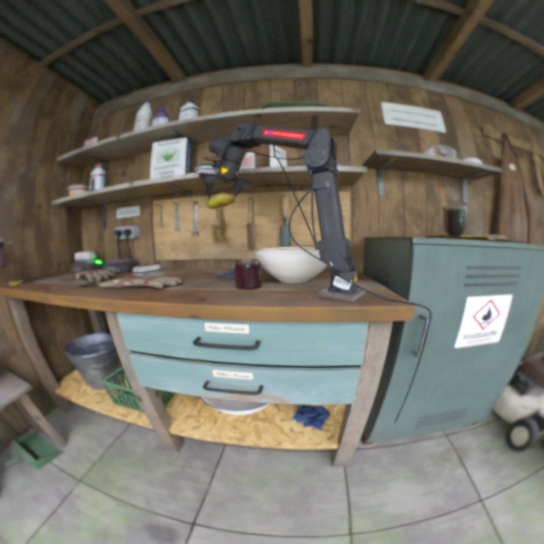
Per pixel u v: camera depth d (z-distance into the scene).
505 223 0.844
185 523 0.286
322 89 0.867
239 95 0.908
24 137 0.556
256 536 0.260
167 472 0.546
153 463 0.581
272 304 0.476
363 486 0.488
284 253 0.622
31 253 0.790
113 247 1.131
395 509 0.326
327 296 0.518
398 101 0.840
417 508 0.298
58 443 0.483
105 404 0.742
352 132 0.909
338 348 0.485
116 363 0.910
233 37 0.638
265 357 0.505
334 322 0.473
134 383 0.598
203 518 0.330
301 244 1.018
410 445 0.667
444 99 0.795
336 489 0.493
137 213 1.074
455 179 0.900
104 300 0.497
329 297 0.515
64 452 0.462
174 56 0.721
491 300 0.542
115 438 0.677
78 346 0.921
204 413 0.790
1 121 0.358
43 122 0.625
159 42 0.542
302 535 0.264
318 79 0.853
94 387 0.825
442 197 0.928
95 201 0.994
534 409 0.475
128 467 0.520
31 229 0.776
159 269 0.945
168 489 0.452
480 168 0.704
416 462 0.556
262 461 0.667
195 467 0.602
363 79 0.818
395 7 0.282
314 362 0.497
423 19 0.306
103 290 0.592
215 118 0.738
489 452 0.451
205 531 0.261
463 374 0.599
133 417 0.700
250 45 0.712
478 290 0.542
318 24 0.522
